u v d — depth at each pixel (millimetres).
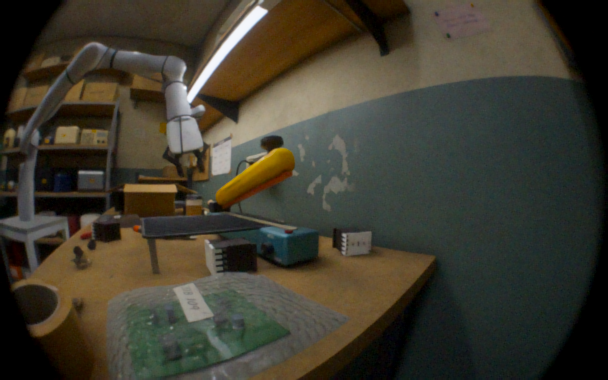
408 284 249
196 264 320
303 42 540
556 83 126
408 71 388
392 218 434
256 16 394
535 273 190
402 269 306
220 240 321
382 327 189
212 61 577
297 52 594
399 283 255
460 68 299
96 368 54
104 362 66
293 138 680
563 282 123
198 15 1505
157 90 1624
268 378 105
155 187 778
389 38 410
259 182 421
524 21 130
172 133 513
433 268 341
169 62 473
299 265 345
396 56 405
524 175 226
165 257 333
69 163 1207
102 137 1259
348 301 219
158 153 1923
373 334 176
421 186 386
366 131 481
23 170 218
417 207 392
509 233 247
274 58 627
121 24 1178
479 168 296
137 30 1404
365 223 485
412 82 385
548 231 180
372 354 440
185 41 1895
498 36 209
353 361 482
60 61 753
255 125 868
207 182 1352
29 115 588
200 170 588
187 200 681
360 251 401
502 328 218
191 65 2055
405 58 389
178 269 288
